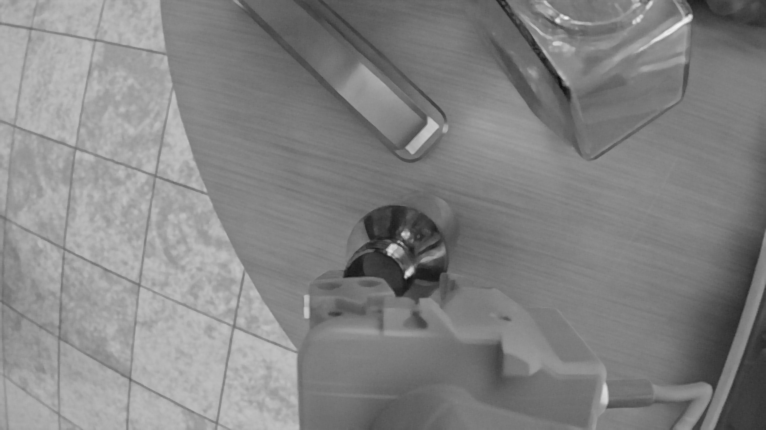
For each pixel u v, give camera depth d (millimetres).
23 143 1287
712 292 237
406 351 86
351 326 87
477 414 53
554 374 87
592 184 246
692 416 105
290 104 279
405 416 62
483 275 265
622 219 244
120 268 1243
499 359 85
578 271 253
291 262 291
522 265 260
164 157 1163
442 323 85
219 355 1200
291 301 295
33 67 1244
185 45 290
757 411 162
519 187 255
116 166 1204
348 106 215
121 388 1307
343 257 283
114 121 1189
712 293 237
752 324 222
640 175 239
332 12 259
